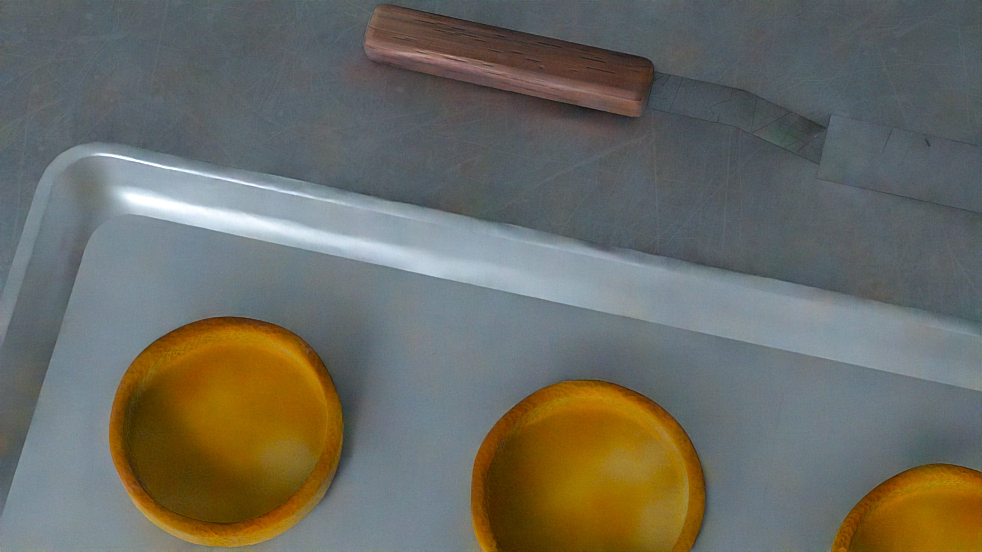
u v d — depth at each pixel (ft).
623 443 2.691
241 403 2.710
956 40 2.923
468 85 2.901
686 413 2.731
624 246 2.821
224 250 2.809
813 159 2.855
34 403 2.736
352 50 2.920
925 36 2.926
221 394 2.714
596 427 2.701
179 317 2.777
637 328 2.771
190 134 2.877
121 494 2.696
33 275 2.742
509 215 2.836
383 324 2.773
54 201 2.771
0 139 2.875
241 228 2.816
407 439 2.720
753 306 2.740
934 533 2.650
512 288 2.788
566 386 2.666
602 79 2.824
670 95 2.839
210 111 2.889
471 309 2.780
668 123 2.881
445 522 2.683
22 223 2.833
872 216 2.835
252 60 2.915
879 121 2.882
